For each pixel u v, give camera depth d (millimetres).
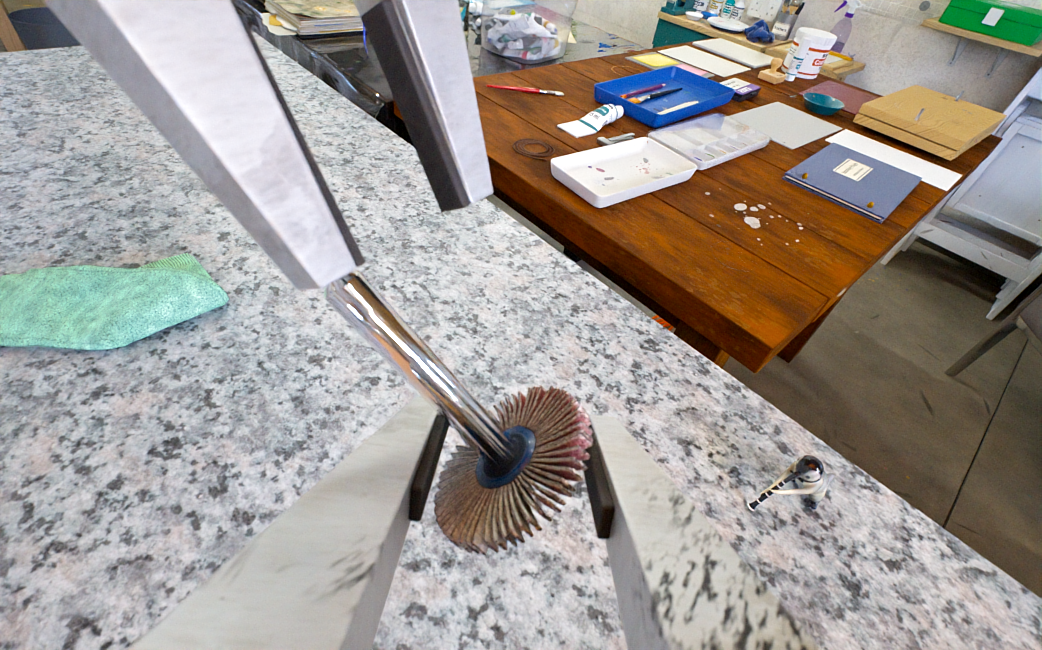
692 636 52
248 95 55
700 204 736
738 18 2490
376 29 74
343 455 325
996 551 1240
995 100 1966
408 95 77
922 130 973
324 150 617
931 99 1116
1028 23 1643
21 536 269
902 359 1726
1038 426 1570
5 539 267
